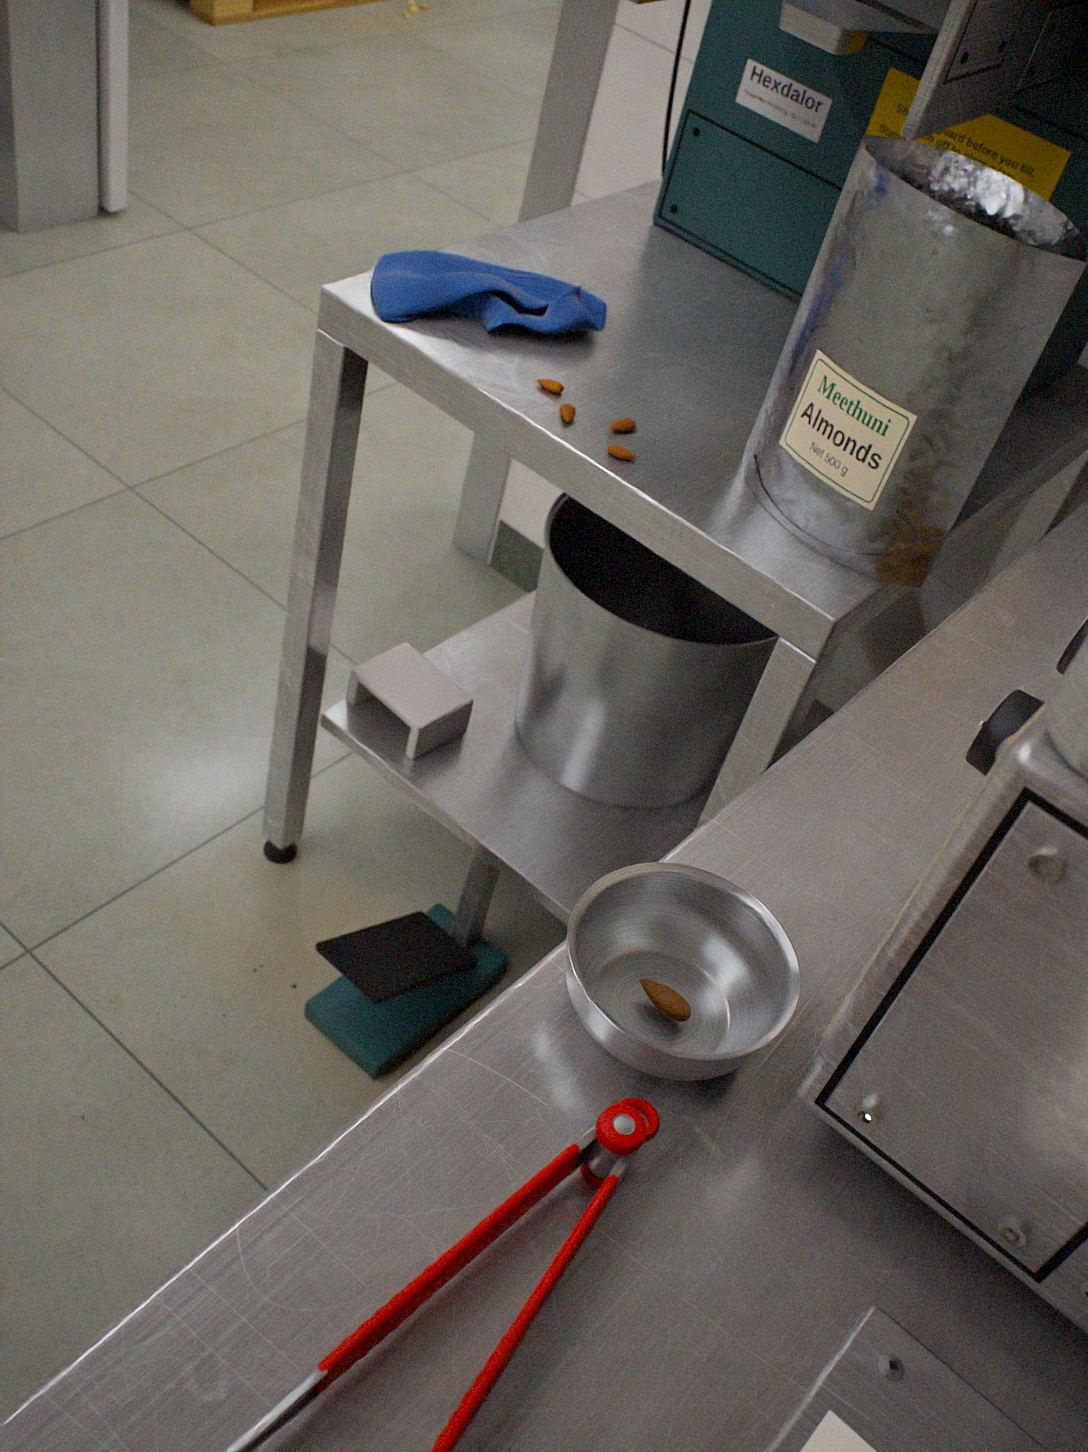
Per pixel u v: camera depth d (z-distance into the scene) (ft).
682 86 5.193
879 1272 1.508
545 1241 1.456
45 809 5.409
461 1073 1.576
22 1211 4.307
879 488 3.220
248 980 5.054
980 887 1.250
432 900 5.481
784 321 4.233
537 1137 1.539
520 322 3.790
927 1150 1.446
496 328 3.845
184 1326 1.323
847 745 2.108
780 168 4.160
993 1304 1.509
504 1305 1.400
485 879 4.941
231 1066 4.799
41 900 5.114
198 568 6.584
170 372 7.684
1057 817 1.168
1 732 5.635
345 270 8.891
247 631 6.348
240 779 5.718
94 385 7.452
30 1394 1.257
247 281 8.545
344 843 5.593
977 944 1.281
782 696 3.417
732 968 1.728
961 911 1.276
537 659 4.778
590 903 1.652
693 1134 1.582
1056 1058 1.282
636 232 4.463
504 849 4.697
